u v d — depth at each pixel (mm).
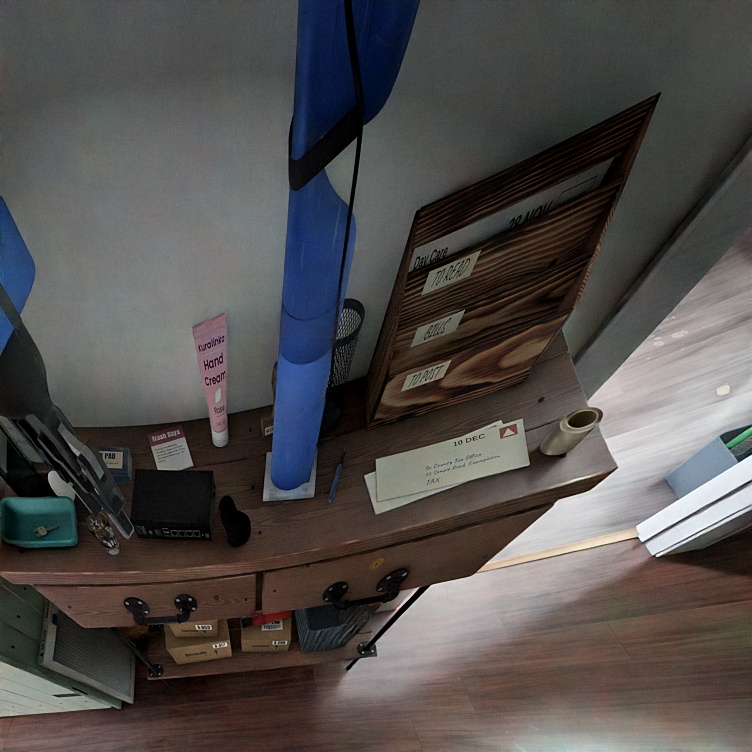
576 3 485
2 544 615
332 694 1301
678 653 1247
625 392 1633
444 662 1306
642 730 1172
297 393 486
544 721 1198
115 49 460
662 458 1507
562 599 1352
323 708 1282
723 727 1163
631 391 1630
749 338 1628
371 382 626
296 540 568
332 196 410
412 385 581
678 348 1663
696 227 629
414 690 1275
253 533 585
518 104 515
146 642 1494
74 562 595
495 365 582
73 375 646
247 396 669
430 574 670
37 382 279
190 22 453
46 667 939
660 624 1285
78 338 610
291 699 1311
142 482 595
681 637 1264
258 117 486
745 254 1757
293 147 373
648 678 1226
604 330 695
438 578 688
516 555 1441
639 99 538
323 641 1067
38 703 1162
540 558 1418
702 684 1209
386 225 552
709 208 614
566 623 1317
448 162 529
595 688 1226
